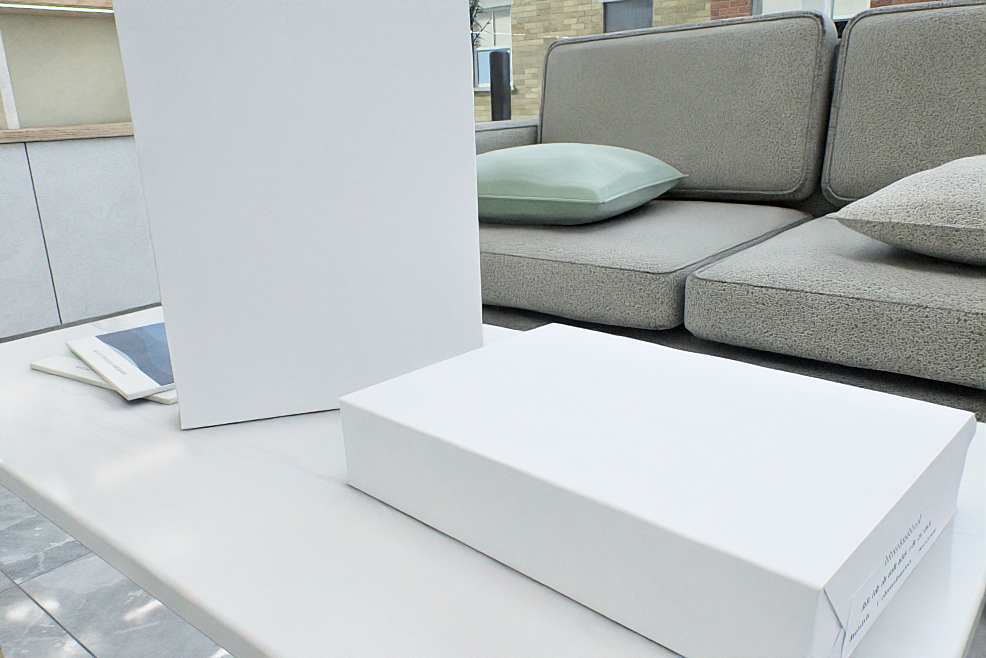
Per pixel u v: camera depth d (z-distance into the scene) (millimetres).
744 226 1343
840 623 315
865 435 404
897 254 1053
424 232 601
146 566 422
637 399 463
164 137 532
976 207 899
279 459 540
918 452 384
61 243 2093
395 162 580
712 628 322
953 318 857
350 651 348
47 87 2340
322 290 592
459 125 586
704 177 1580
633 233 1257
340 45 547
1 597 1103
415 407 463
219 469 528
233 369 590
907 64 1338
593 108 1739
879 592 349
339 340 606
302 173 564
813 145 1464
